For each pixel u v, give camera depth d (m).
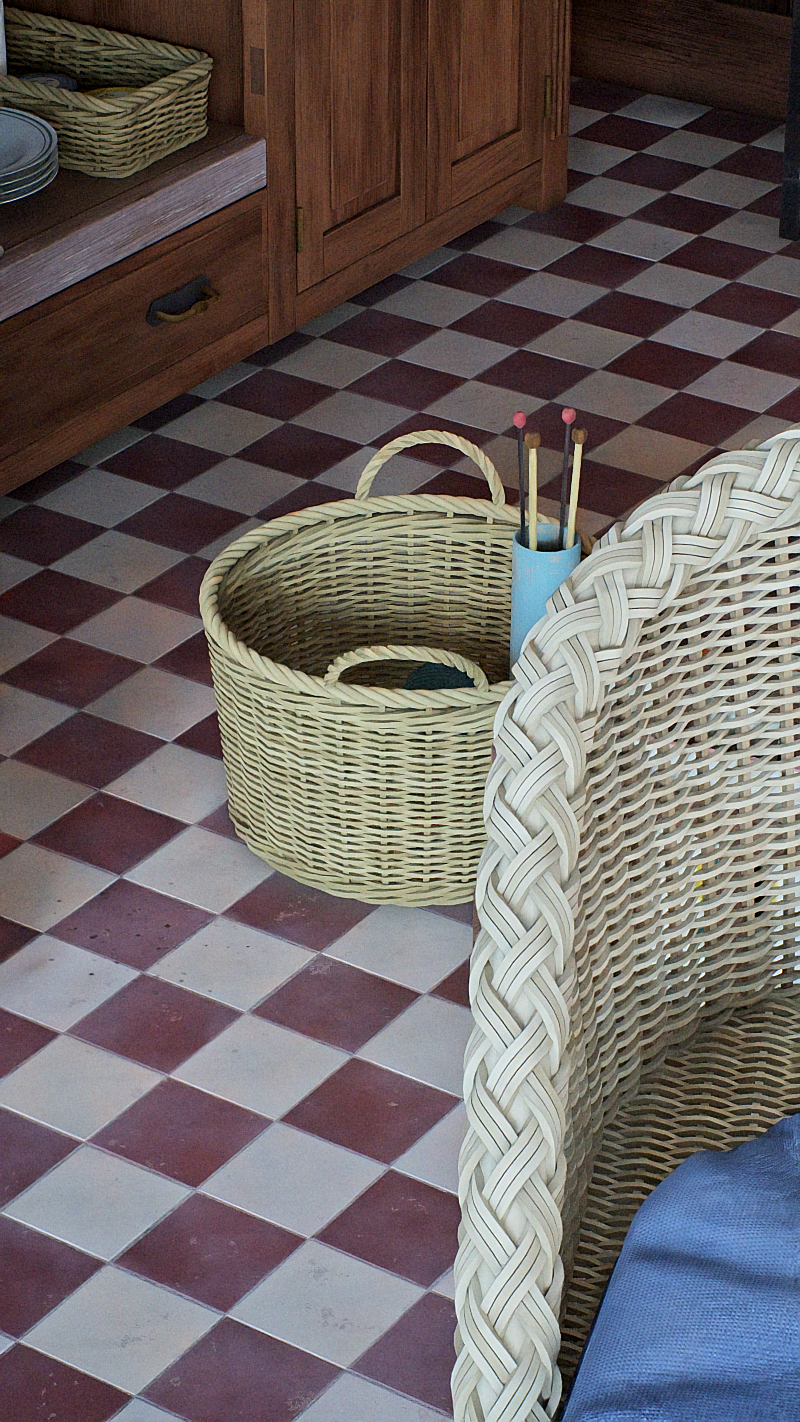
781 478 1.842
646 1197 1.821
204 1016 2.660
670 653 1.845
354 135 3.729
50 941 2.750
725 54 4.400
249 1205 2.456
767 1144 1.682
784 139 4.346
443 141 3.881
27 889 2.816
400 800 2.737
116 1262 2.399
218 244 3.557
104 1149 2.512
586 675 1.740
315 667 3.015
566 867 1.677
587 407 3.640
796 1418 1.505
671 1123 1.880
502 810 1.685
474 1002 1.641
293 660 3.155
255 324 3.668
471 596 3.009
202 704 3.084
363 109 3.729
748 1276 1.586
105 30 3.620
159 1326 2.340
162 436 3.572
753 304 3.883
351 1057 2.614
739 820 1.917
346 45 3.666
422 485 3.476
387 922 2.776
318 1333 2.334
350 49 3.675
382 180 3.802
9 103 3.508
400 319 3.842
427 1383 2.290
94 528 3.387
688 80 4.447
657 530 1.806
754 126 4.386
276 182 3.622
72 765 2.989
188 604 3.249
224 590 2.861
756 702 1.898
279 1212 2.449
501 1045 1.619
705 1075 1.916
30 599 3.256
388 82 3.764
